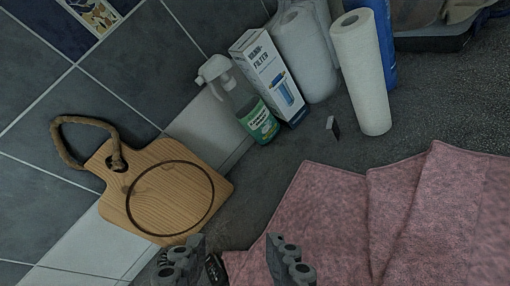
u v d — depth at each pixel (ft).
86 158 1.447
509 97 1.194
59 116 1.273
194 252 0.454
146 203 1.619
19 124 1.210
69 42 1.198
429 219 1.038
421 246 0.991
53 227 1.491
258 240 1.488
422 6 1.391
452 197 1.036
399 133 1.417
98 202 1.477
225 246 1.653
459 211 0.998
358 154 1.490
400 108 1.517
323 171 1.548
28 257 1.476
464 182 1.066
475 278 0.849
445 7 1.458
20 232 1.398
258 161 1.996
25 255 1.461
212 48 1.632
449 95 1.382
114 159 1.407
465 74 1.403
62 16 1.148
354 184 1.372
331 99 1.942
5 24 1.053
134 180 1.551
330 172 1.513
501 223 0.928
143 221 1.644
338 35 1.015
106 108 1.405
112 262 1.832
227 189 1.897
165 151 1.582
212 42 1.616
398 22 1.498
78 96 1.305
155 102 1.553
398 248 1.015
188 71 1.599
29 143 1.262
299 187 1.580
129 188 1.548
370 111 1.325
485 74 1.335
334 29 1.055
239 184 1.958
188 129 1.765
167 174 1.632
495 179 1.020
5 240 1.370
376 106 1.288
